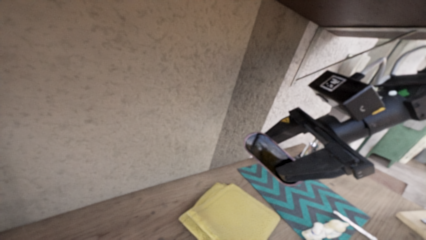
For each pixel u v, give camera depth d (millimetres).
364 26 332
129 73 228
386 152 2260
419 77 223
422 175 2287
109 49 203
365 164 191
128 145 282
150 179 350
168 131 312
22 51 170
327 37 437
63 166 244
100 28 190
